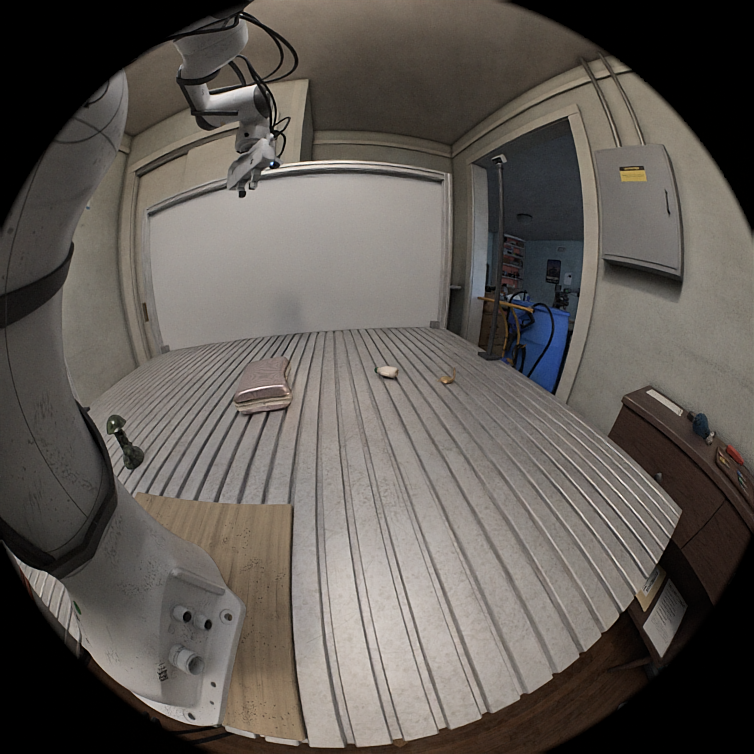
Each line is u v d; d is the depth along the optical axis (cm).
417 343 87.5
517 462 31.3
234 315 93.4
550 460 31.2
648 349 44.7
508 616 11.9
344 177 74.5
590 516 19.3
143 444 30.7
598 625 6.4
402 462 33.0
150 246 64.6
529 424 41.0
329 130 113.0
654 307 38.5
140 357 103.0
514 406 46.3
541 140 58.9
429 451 35.0
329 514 24.8
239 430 38.5
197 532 18.3
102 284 62.5
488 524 22.5
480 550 19.6
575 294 357.4
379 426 41.1
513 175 159.8
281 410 45.2
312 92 60.9
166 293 78.6
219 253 78.6
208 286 84.0
